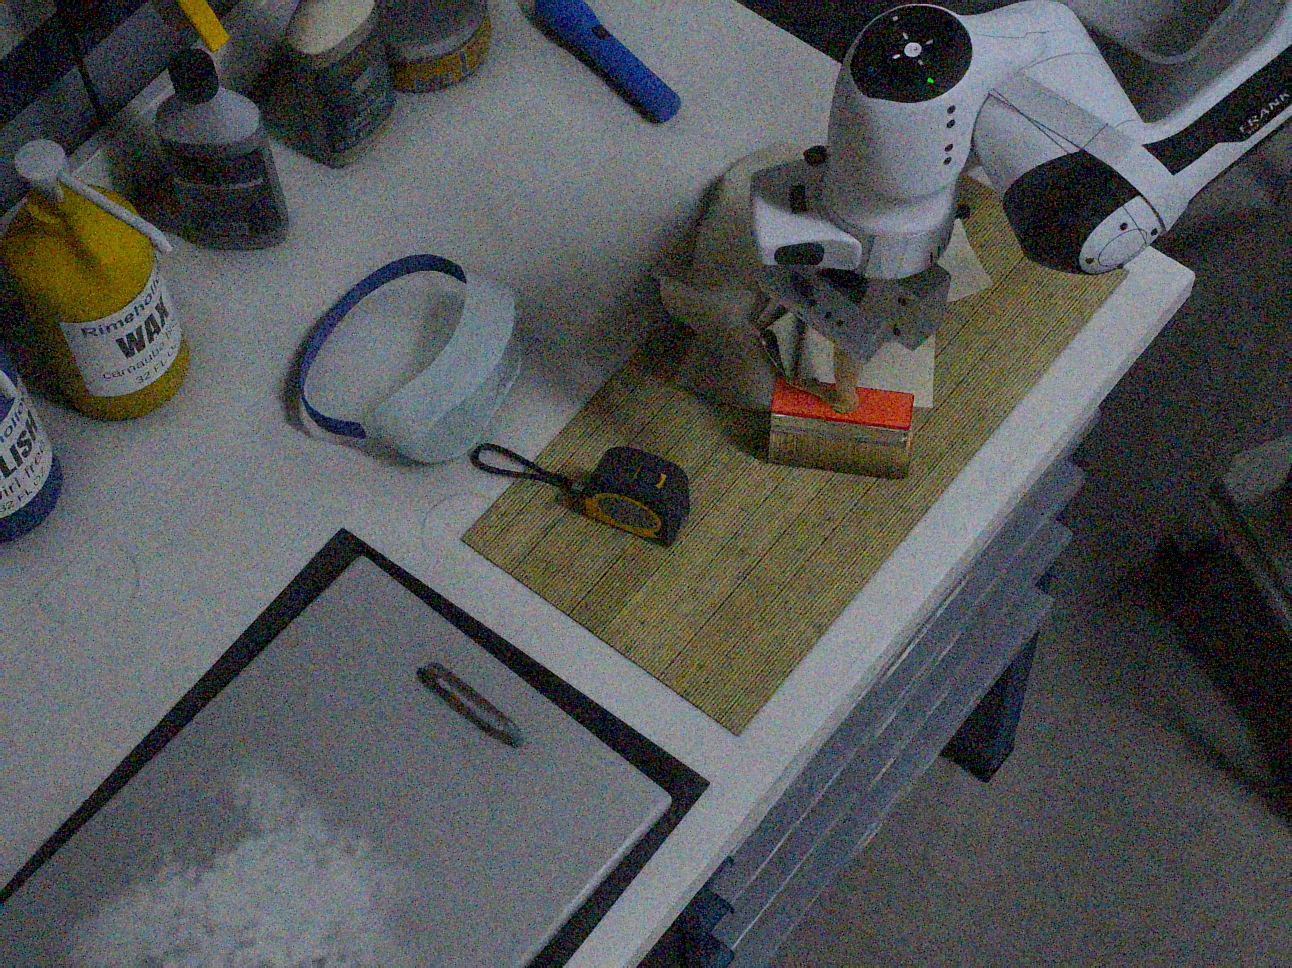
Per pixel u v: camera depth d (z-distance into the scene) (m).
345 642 1.811
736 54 2.088
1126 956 2.636
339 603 1.826
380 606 1.824
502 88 2.077
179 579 1.862
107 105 1.979
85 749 1.797
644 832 1.739
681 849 1.749
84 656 1.833
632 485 1.814
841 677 1.810
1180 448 2.931
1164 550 2.807
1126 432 2.943
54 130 1.942
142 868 1.731
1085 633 2.818
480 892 1.716
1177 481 2.909
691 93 2.070
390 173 2.038
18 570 1.869
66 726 1.806
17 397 1.781
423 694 1.789
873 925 2.658
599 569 1.854
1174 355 2.993
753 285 1.972
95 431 1.926
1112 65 2.163
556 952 1.711
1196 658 2.800
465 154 2.045
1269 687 2.781
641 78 2.045
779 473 1.890
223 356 1.956
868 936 2.652
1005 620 2.128
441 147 2.049
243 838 1.740
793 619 1.830
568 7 2.074
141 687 1.820
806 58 2.085
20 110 1.896
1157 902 2.664
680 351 1.945
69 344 1.833
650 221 2.009
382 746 1.770
